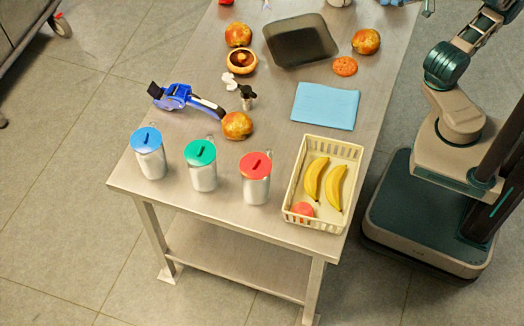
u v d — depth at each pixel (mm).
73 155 2832
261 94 1932
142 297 2442
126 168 1783
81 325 2384
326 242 1640
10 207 2683
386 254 2468
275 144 1823
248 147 1819
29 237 2600
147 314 2402
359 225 2605
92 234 2602
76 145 2863
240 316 2391
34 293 2461
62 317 2404
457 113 1910
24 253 2559
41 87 3064
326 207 1695
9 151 2849
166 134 1850
